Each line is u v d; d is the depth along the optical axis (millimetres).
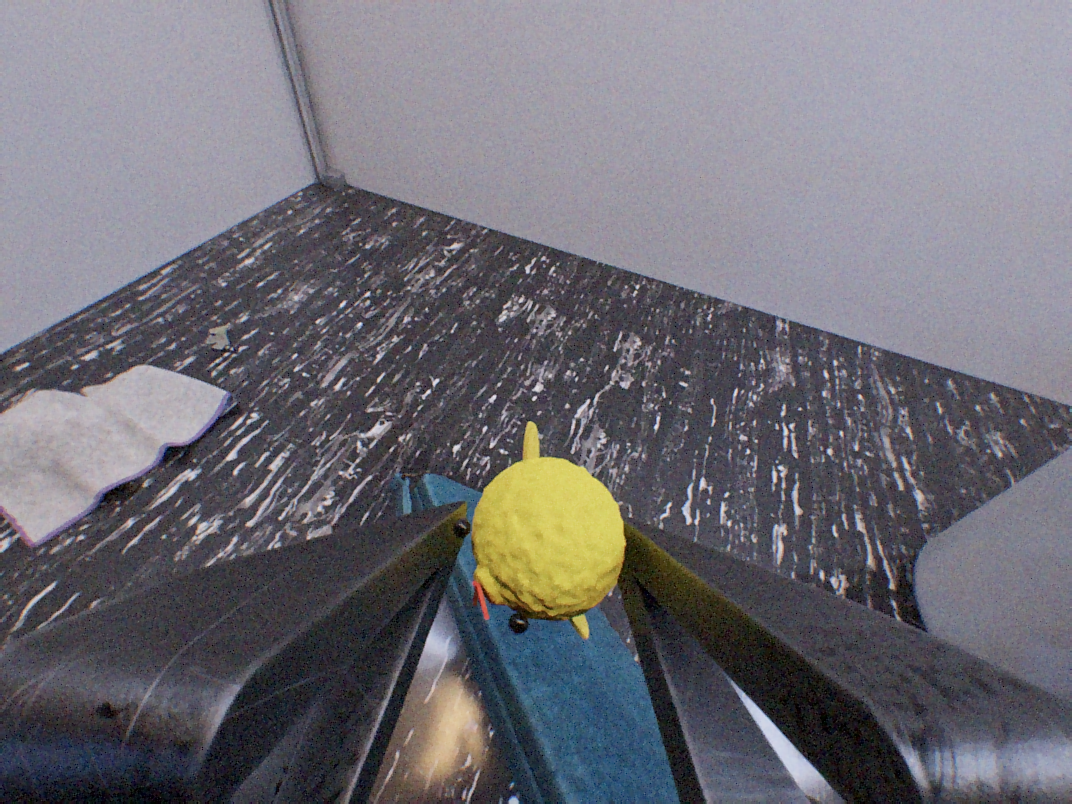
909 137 538
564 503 81
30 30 462
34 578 380
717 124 598
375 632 58
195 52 610
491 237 821
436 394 563
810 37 508
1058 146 498
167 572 395
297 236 754
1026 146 507
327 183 870
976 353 685
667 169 659
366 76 723
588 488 86
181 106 617
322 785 57
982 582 378
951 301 647
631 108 621
